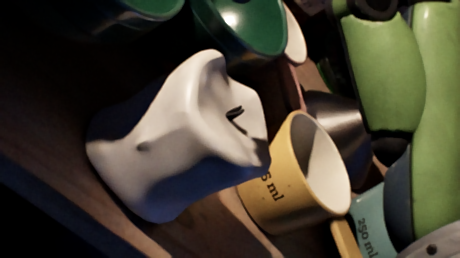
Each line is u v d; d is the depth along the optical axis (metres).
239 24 0.610
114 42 0.456
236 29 0.609
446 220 0.327
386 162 0.344
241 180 0.464
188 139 0.450
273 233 0.596
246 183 0.583
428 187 0.328
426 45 0.339
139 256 0.479
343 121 0.737
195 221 0.533
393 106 0.334
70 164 0.459
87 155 0.468
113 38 0.451
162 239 0.497
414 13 0.346
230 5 0.615
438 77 0.336
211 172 0.458
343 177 0.622
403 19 0.344
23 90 0.453
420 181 0.329
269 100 0.694
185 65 0.465
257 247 0.580
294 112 0.595
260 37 0.598
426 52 0.338
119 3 0.426
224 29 0.515
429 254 0.321
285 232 0.596
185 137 0.450
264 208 0.580
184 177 0.462
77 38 0.452
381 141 0.340
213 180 0.463
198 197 0.473
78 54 0.507
